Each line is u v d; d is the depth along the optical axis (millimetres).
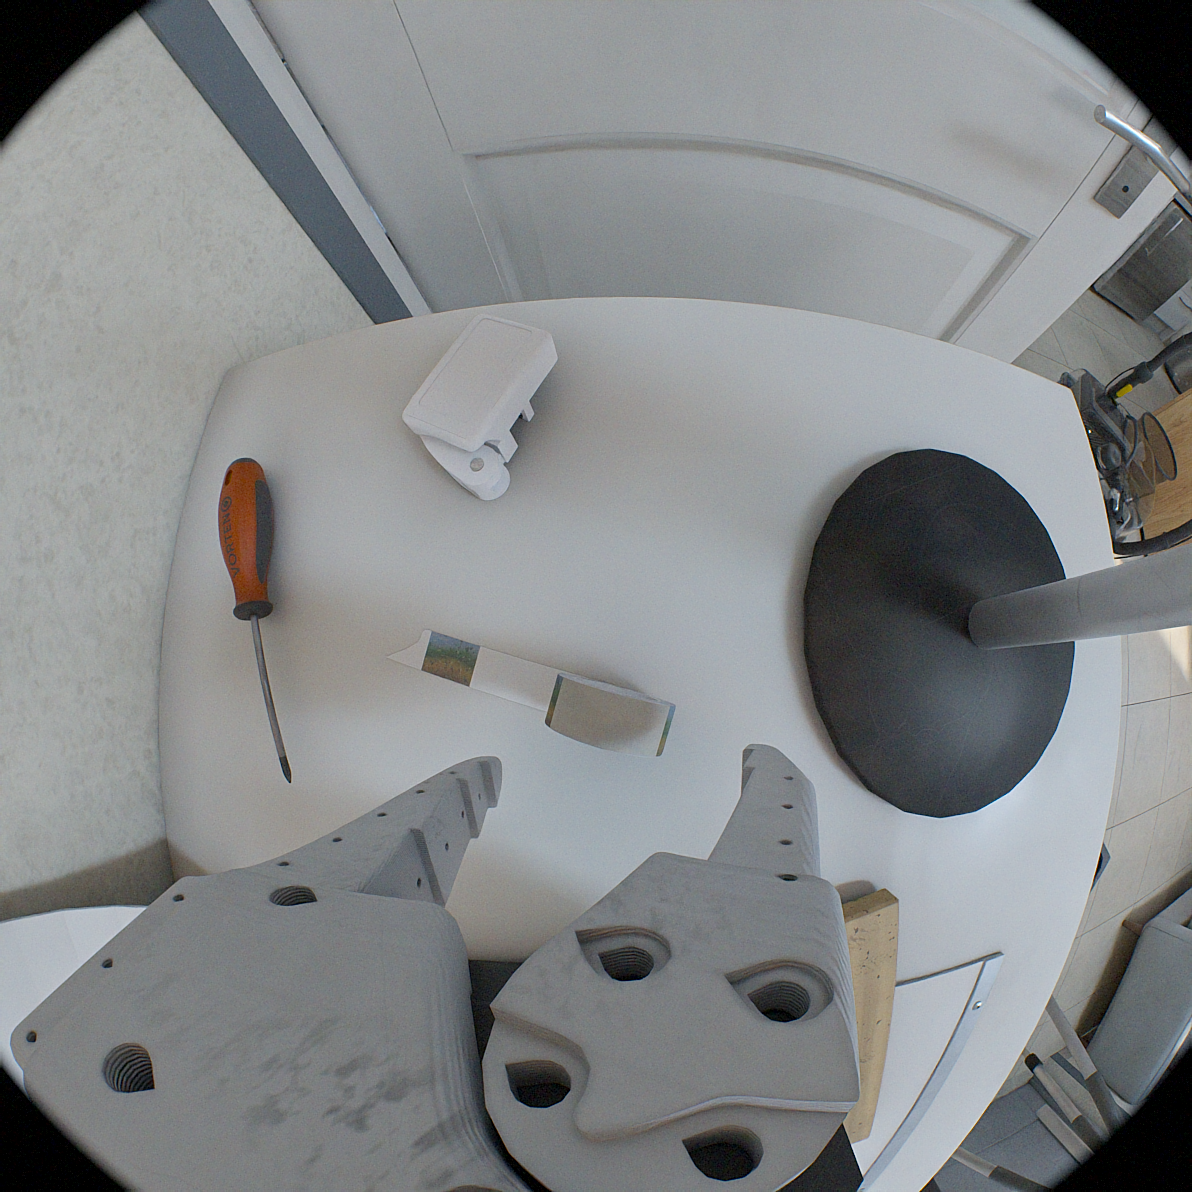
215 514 181
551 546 159
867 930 113
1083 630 72
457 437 136
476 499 164
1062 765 121
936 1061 101
